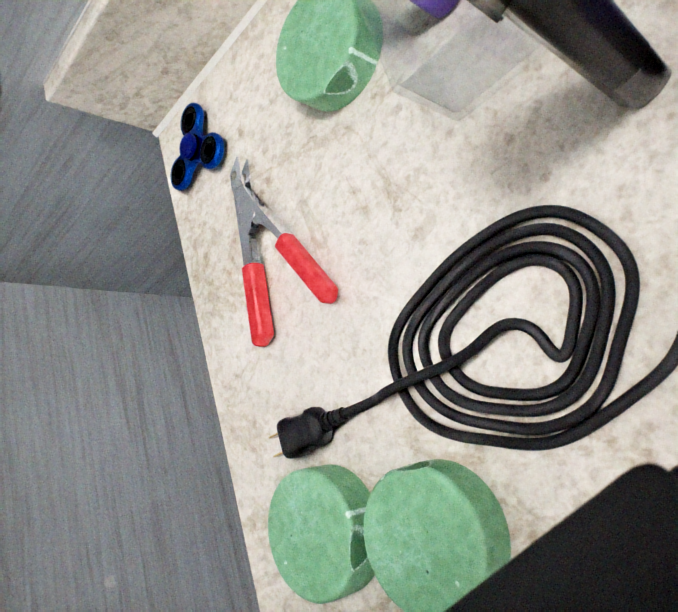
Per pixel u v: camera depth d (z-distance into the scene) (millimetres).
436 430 329
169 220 754
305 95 393
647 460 260
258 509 435
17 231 689
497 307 315
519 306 307
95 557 701
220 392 477
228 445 465
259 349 447
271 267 445
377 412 366
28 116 543
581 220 282
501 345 312
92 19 452
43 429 727
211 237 501
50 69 503
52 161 603
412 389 349
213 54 510
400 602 313
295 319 422
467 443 322
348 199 395
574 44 215
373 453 366
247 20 485
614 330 274
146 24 466
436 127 350
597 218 283
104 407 790
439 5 340
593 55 225
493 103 326
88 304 842
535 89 309
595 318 276
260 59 472
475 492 300
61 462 724
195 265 514
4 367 729
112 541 722
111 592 696
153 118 558
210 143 490
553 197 298
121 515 742
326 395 396
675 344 249
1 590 627
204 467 848
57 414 746
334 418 373
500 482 307
